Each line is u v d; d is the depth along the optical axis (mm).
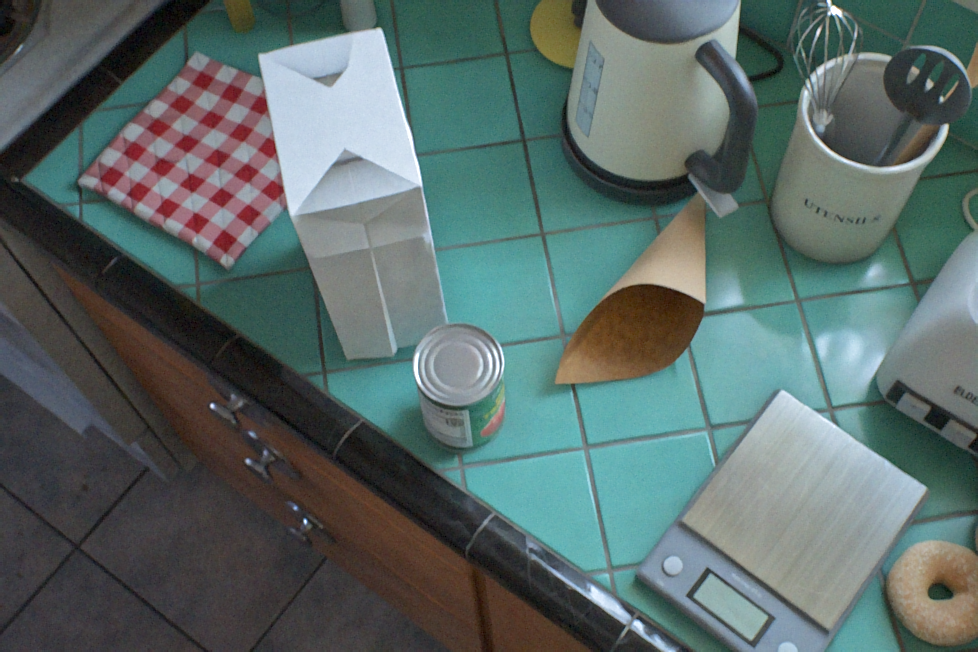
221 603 1910
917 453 1037
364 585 1918
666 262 1045
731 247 1132
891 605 967
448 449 1044
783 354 1081
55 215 1160
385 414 1064
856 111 1091
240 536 1958
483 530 1008
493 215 1153
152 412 1761
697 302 1060
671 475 1033
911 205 1148
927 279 1113
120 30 1269
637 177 1119
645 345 1085
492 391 956
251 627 1892
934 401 996
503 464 1040
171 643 1883
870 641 966
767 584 966
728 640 952
